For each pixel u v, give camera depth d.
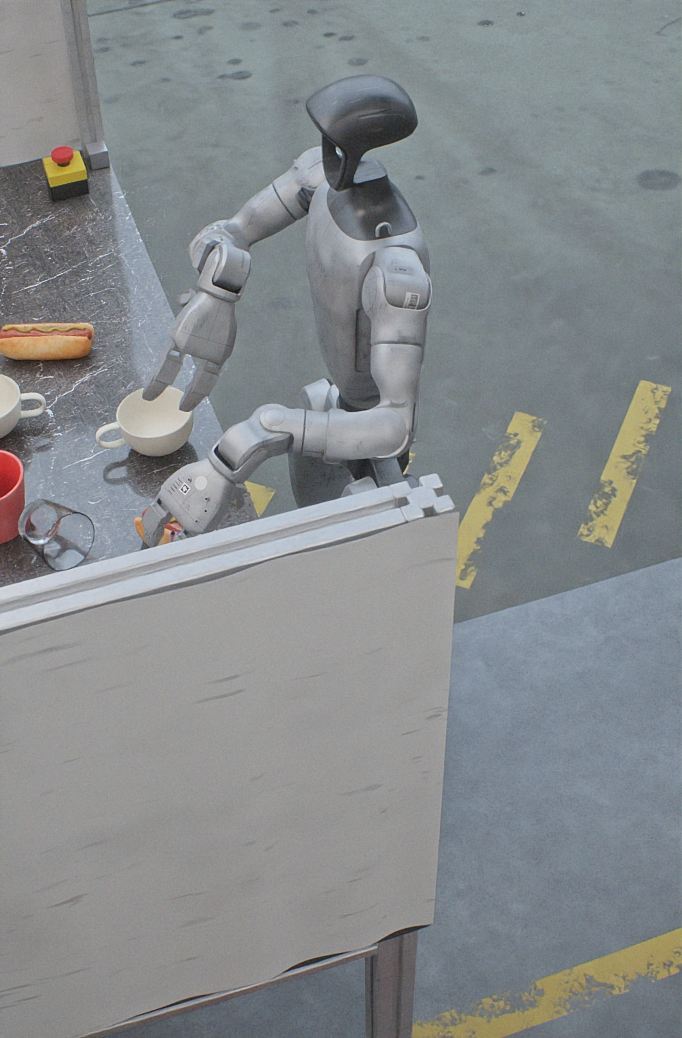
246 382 3.419
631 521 3.089
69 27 2.472
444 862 2.540
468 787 2.646
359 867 1.452
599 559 3.017
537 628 2.897
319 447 1.860
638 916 2.452
